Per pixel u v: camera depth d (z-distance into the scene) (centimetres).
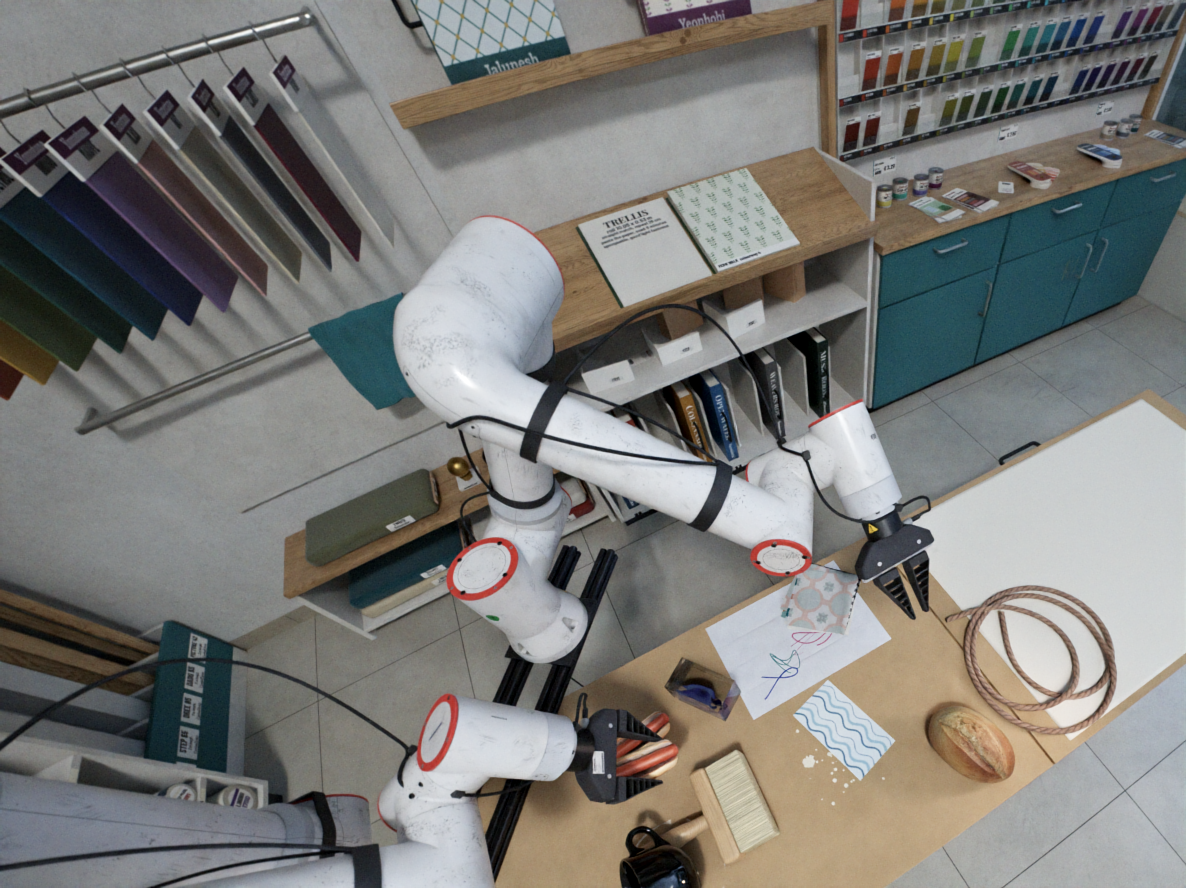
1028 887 137.7
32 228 80.8
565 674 88.5
